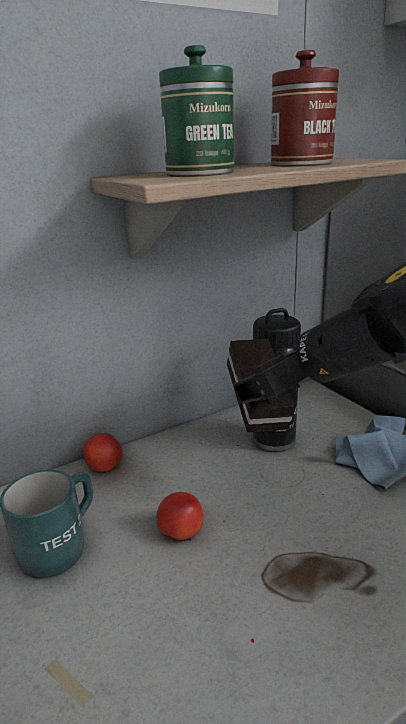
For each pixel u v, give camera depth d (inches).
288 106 23.80
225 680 17.12
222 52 25.48
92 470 28.32
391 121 32.81
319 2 27.23
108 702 16.63
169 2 23.27
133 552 22.59
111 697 16.78
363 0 28.58
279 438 28.56
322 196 28.67
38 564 20.89
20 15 20.64
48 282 25.08
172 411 32.01
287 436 28.67
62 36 21.66
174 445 30.21
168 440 30.74
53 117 22.59
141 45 23.41
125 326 28.15
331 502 24.98
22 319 25.07
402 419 28.95
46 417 27.64
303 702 16.34
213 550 22.47
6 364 25.46
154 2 23.04
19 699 16.86
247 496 25.68
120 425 30.34
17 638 18.94
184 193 19.84
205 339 31.33
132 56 23.37
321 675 17.12
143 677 17.35
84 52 22.30
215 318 31.15
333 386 36.65
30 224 23.69
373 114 31.84
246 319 32.45
